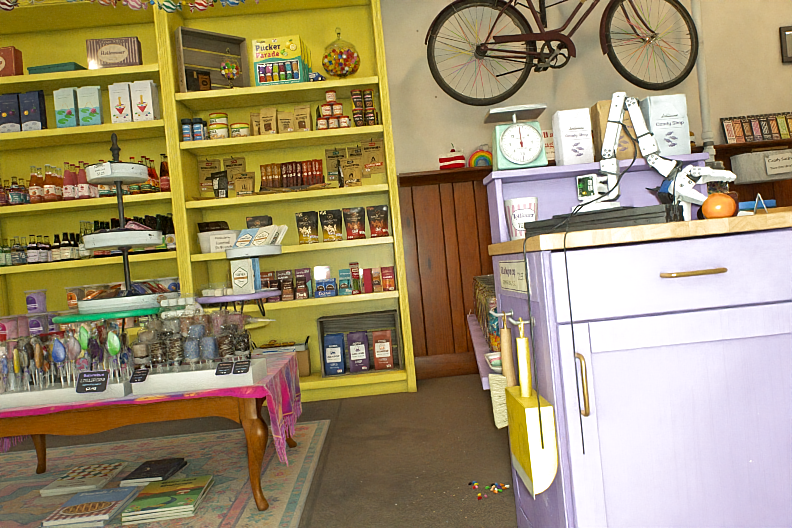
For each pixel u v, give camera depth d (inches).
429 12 157.38
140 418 77.25
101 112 142.25
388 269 144.29
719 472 45.72
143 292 93.66
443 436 103.46
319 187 141.51
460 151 153.65
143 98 140.24
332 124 142.29
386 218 144.73
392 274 144.14
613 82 158.86
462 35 157.64
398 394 140.47
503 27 147.34
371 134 147.74
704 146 152.94
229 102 148.84
